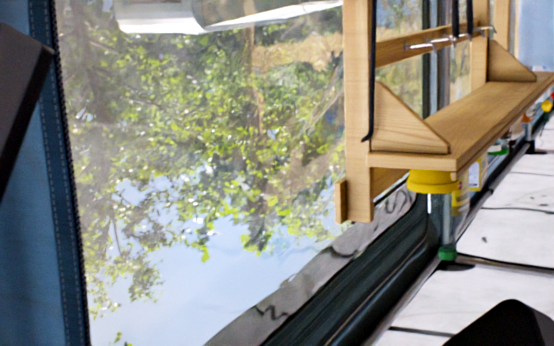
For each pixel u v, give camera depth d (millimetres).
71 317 644
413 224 1926
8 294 673
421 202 1994
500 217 2451
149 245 29644
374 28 1202
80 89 39711
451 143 1300
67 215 622
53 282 647
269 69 31654
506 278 2006
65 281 639
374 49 1209
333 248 1561
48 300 654
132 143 25973
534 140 3455
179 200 26700
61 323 652
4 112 81
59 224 628
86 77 38917
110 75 27551
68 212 621
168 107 27633
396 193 1981
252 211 39282
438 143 1213
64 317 648
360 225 1696
